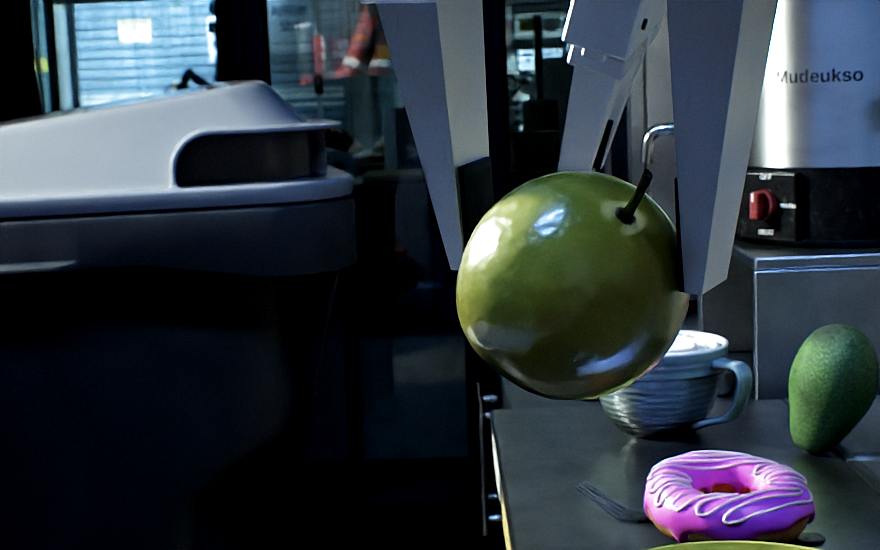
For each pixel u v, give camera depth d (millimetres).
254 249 1529
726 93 394
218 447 1604
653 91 1927
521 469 1136
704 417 1215
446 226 459
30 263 1490
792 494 923
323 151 1687
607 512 1002
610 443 1204
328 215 1561
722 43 391
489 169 463
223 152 1577
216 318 1580
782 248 1425
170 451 1593
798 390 1139
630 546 945
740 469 972
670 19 397
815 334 1149
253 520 1707
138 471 1589
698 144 403
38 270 1483
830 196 1399
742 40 391
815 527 969
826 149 1395
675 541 951
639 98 1930
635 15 785
